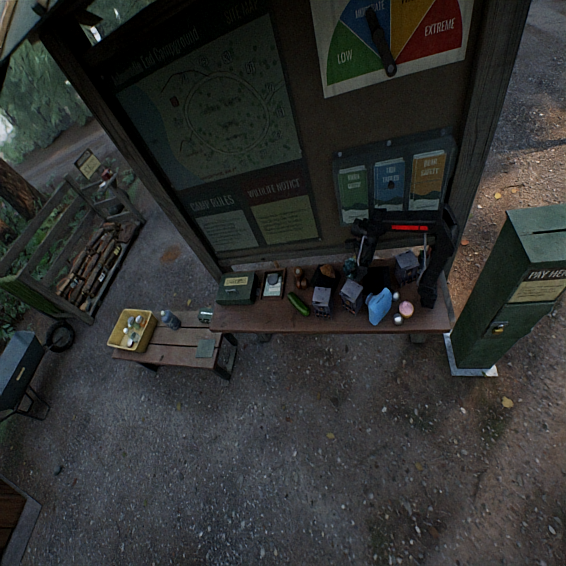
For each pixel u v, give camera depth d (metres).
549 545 1.060
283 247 1.325
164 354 1.992
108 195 4.787
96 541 1.803
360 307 1.128
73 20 0.726
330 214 1.107
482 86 0.628
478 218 2.166
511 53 0.563
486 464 1.326
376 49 0.648
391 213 0.846
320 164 0.936
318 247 1.277
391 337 1.902
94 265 3.681
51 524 1.986
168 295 3.070
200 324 2.029
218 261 1.489
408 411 1.612
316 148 0.891
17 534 2.017
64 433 2.485
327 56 0.681
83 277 3.567
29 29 0.368
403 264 1.045
